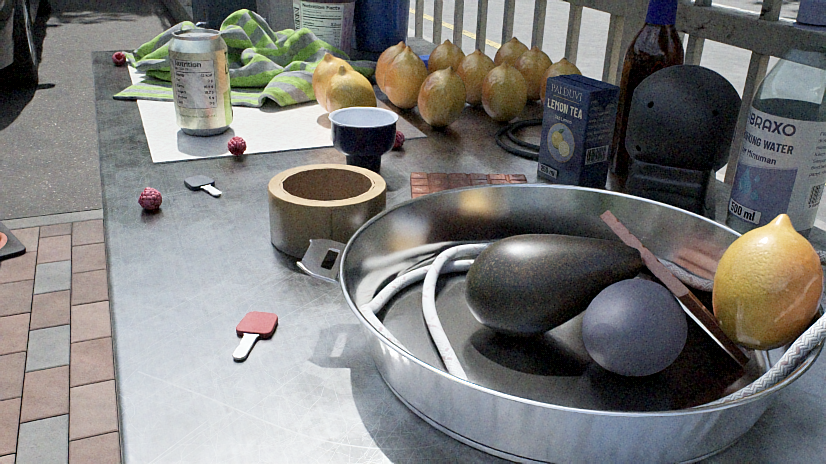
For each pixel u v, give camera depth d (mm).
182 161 804
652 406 436
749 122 572
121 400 437
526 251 475
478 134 925
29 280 2330
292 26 1859
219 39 850
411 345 485
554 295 466
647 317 427
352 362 477
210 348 486
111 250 609
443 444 410
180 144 849
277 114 970
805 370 386
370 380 461
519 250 477
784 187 558
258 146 851
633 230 600
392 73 976
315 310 534
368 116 809
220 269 585
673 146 623
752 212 577
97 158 3347
